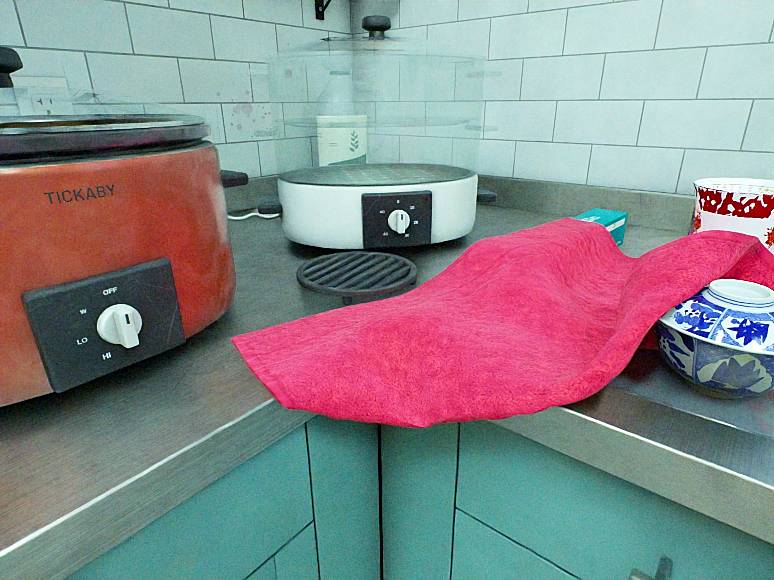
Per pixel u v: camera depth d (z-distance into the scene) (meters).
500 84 0.941
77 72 0.724
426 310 0.457
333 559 0.515
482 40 0.937
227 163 0.955
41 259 0.315
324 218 0.661
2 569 0.240
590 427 0.338
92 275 0.340
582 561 0.403
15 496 0.273
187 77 0.854
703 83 0.739
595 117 0.850
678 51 0.747
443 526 0.505
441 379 0.391
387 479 0.544
